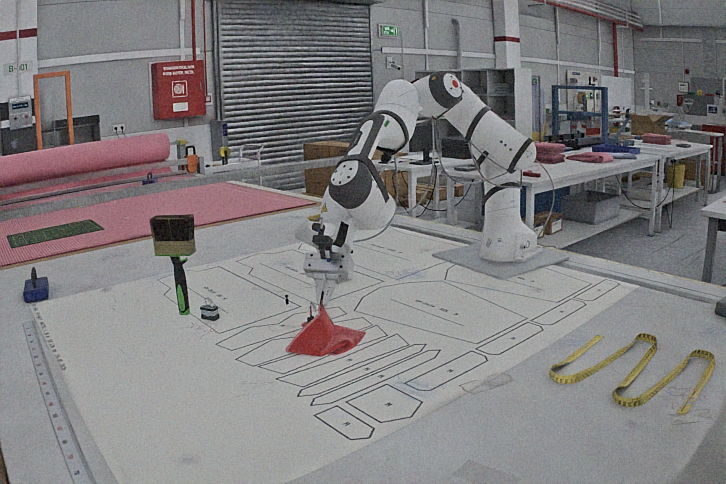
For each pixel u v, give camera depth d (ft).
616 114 43.400
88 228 7.806
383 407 3.138
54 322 4.397
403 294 4.920
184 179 6.856
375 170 4.106
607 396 3.022
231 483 2.467
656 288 4.651
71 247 6.783
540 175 12.135
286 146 26.869
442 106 4.760
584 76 43.208
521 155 5.132
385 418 3.022
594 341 3.754
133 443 2.755
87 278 5.594
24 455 2.526
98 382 3.409
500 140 5.216
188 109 22.793
